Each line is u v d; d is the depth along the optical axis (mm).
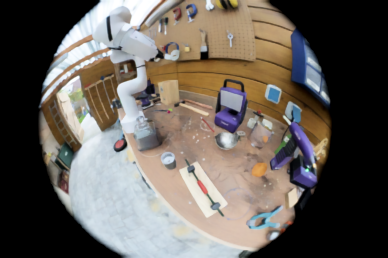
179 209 150
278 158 159
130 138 399
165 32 444
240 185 182
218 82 495
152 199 714
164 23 406
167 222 469
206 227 94
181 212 142
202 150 324
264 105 337
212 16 202
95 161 1020
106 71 1415
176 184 218
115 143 1418
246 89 383
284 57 109
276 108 279
